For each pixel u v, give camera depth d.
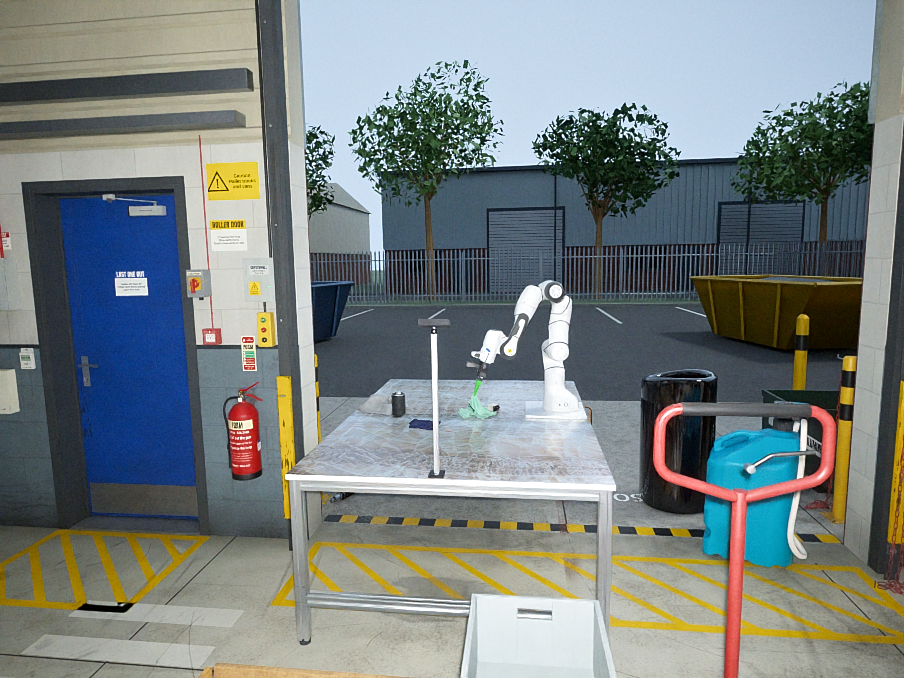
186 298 3.292
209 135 3.168
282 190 3.065
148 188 3.239
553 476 2.279
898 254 2.760
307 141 25.133
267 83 2.947
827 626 2.520
